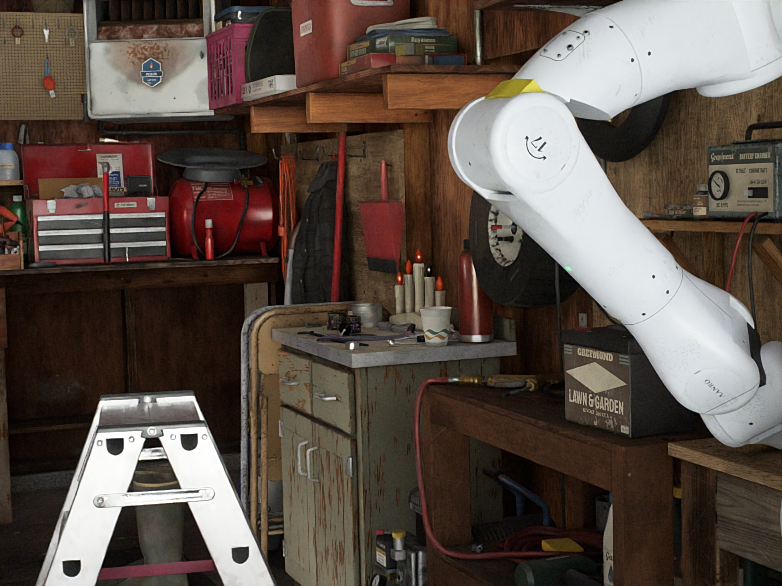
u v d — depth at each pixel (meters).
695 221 2.337
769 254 2.198
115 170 5.333
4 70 5.308
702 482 1.879
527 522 3.071
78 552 2.441
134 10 5.136
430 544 2.724
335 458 3.380
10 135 5.423
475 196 3.218
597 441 2.069
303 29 3.890
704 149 2.561
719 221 2.273
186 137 5.692
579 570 2.405
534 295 3.021
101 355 5.616
